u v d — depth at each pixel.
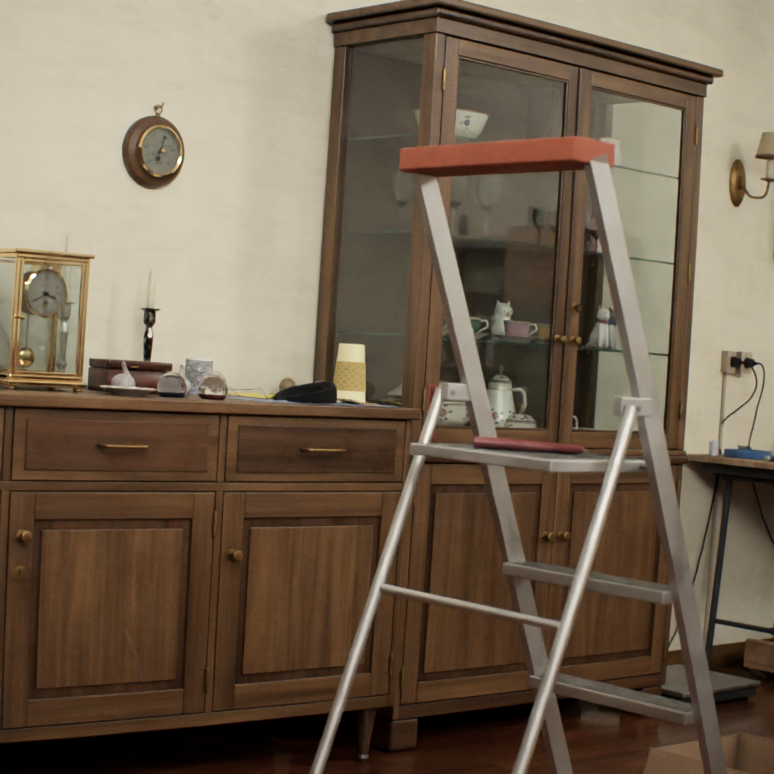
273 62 4.558
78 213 4.196
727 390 5.899
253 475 3.957
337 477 4.120
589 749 4.564
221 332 4.498
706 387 5.821
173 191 4.375
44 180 4.127
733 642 6.010
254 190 4.542
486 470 3.131
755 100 5.929
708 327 5.811
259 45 4.525
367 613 2.992
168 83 4.345
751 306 5.965
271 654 4.020
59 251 4.167
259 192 4.553
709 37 5.747
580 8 5.322
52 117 4.130
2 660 3.549
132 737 4.359
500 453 2.806
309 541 4.077
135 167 4.269
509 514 3.171
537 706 2.631
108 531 3.710
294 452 4.028
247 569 3.967
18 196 4.083
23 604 3.576
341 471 4.124
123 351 4.304
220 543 3.911
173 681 3.847
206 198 4.443
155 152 4.292
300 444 4.038
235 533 3.932
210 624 3.900
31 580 3.595
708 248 5.790
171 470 3.805
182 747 4.294
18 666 3.574
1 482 3.530
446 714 4.933
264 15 4.529
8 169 4.060
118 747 4.235
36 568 3.602
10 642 3.559
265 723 4.578
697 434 5.803
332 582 4.130
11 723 3.568
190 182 4.408
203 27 4.404
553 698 3.279
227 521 3.916
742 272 5.921
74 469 3.641
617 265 2.719
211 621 3.901
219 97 4.451
